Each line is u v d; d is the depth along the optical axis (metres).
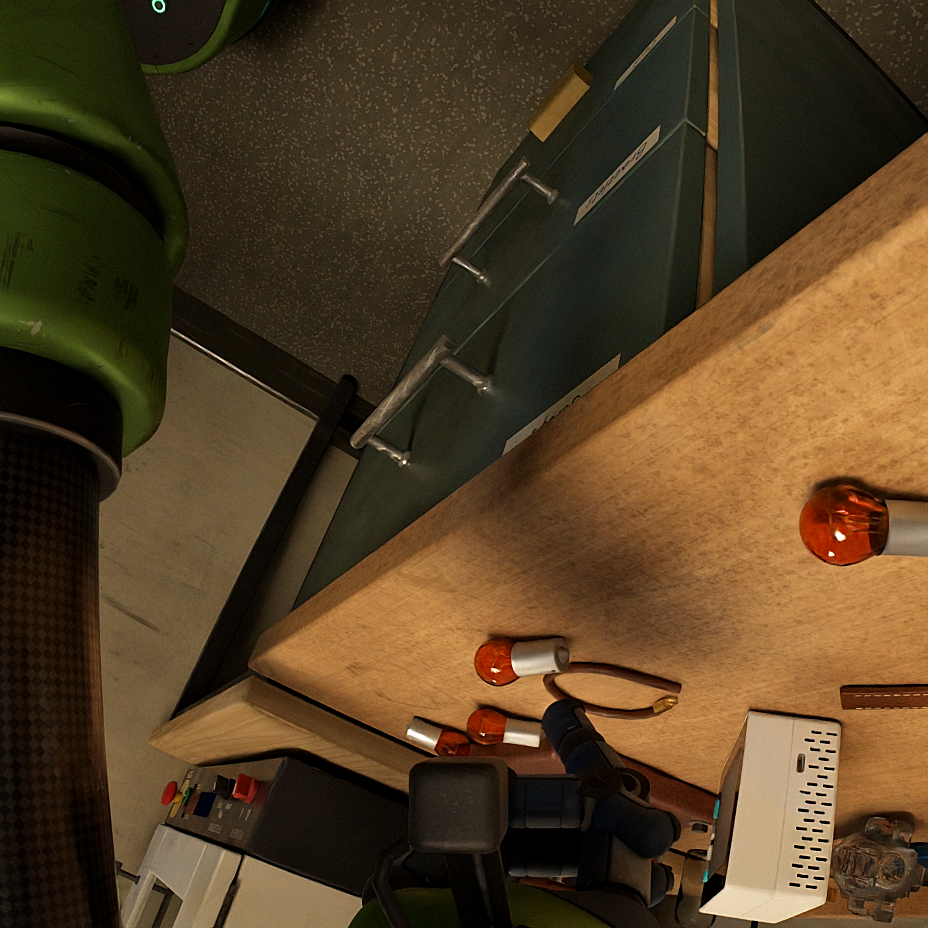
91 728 0.106
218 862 0.526
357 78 0.941
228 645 1.124
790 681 0.288
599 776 0.215
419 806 0.129
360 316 1.324
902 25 0.658
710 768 0.407
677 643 0.288
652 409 0.189
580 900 0.164
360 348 1.394
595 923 0.154
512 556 0.271
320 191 1.120
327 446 1.445
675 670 0.309
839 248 0.143
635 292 0.270
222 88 1.007
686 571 0.244
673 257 0.259
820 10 0.665
